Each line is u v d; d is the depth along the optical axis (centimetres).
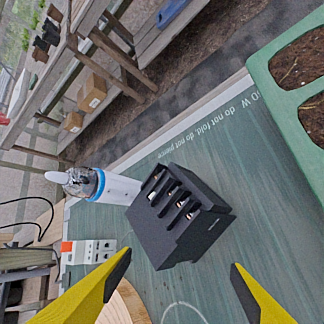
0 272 64.5
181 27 134.3
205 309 22.0
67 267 44.0
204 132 28.6
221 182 24.8
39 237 64.5
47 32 124.2
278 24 112.0
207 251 23.6
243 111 25.4
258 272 19.6
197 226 17.5
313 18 16.8
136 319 25.1
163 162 32.6
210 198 18.8
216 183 25.2
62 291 43.4
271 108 17.0
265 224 20.3
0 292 59.0
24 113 163.4
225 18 141.4
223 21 141.9
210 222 18.7
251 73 19.3
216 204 17.9
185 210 17.8
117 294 27.5
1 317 56.4
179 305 24.2
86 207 45.4
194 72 147.1
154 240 19.5
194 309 22.8
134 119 184.5
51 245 59.2
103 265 7.8
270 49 18.6
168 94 160.8
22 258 52.3
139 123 176.9
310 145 14.4
